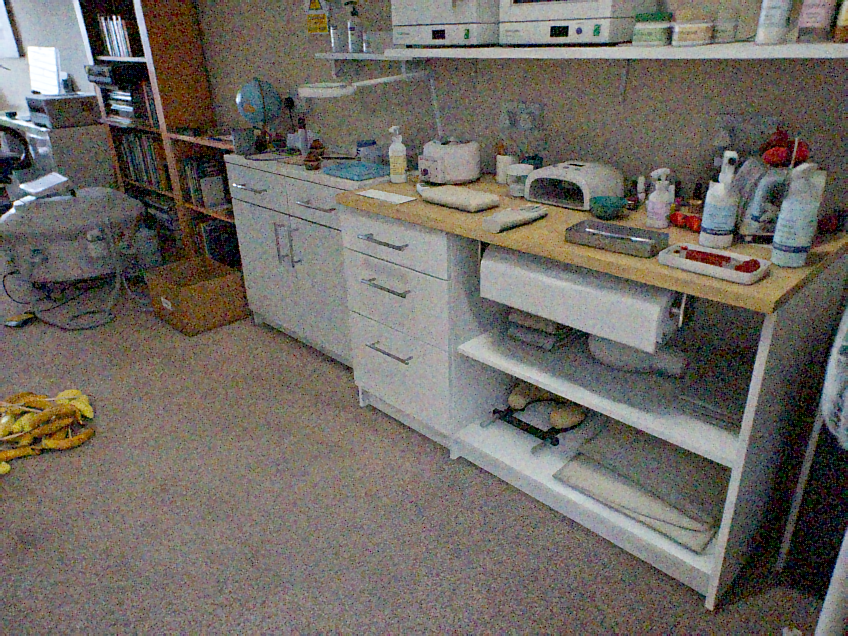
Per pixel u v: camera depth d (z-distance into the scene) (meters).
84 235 3.206
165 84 3.243
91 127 4.193
